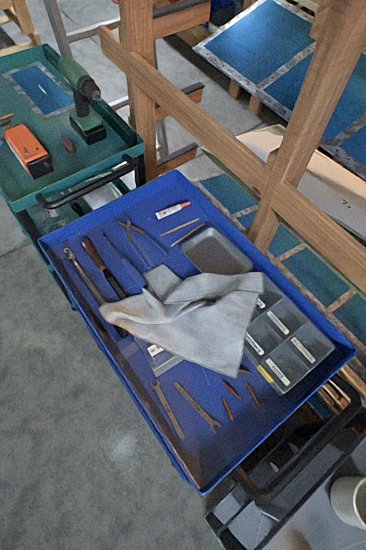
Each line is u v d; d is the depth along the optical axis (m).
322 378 0.788
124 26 0.974
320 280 1.208
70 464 1.369
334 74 0.576
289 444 1.260
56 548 1.236
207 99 2.608
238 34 0.915
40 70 1.292
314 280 1.201
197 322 0.848
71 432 1.427
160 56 2.882
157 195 1.056
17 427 1.429
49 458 1.377
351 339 1.074
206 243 0.970
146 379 0.777
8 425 1.432
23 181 1.012
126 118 2.459
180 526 1.281
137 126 1.254
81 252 0.941
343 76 0.600
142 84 1.058
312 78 0.582
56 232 0.916
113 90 2.620
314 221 0.751
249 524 0.890
